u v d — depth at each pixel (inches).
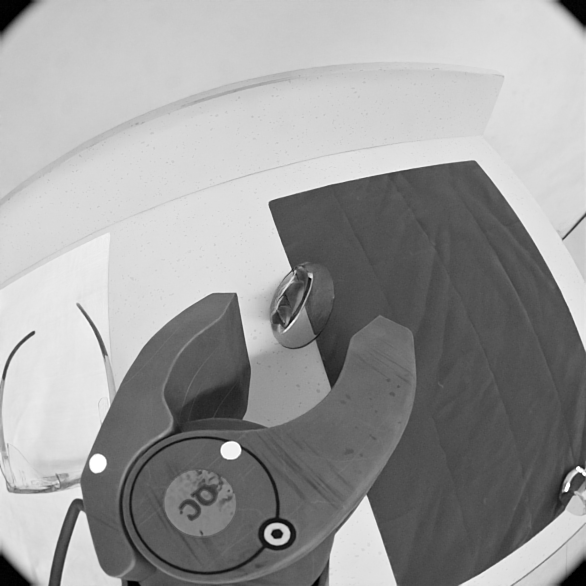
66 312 8.50
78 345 7.97
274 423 6.87
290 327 7.30
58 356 7.84
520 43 6.48
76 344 7.98
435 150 10.43
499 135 11.76
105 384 7.41
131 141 7.30
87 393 7.31
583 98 8.87
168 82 6.59
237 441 2.77
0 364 7.78
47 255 9.60
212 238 9.21
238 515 2.12
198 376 4.35
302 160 10.29
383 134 9.99
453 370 6.99
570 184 18.27
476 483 5.66
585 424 5.61
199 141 8.26
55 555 2.24
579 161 15.08
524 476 5.45
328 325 7.77
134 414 2.95
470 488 5.63
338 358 7.40
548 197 19.48
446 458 6.06
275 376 7.35
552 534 4.29
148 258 9.12
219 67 6.72
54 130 6.09
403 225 8.91
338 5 5.57
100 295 8.66
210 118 7.66
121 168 7.98
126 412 2.96
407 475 6.03
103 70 5.33
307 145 9.71
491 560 4.47
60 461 6.34
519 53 6.98
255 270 8.62
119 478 2.28
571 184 18.32
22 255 8.86
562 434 5.69
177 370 3.72
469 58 7.53
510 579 3.94
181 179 9.36
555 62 6.99
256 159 9.66
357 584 4.84
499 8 5.13
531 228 8.68
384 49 7.18
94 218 9.23
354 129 9.51
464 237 8.61
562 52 6.29
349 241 8.77
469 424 6.36
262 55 6.74
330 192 9.60
